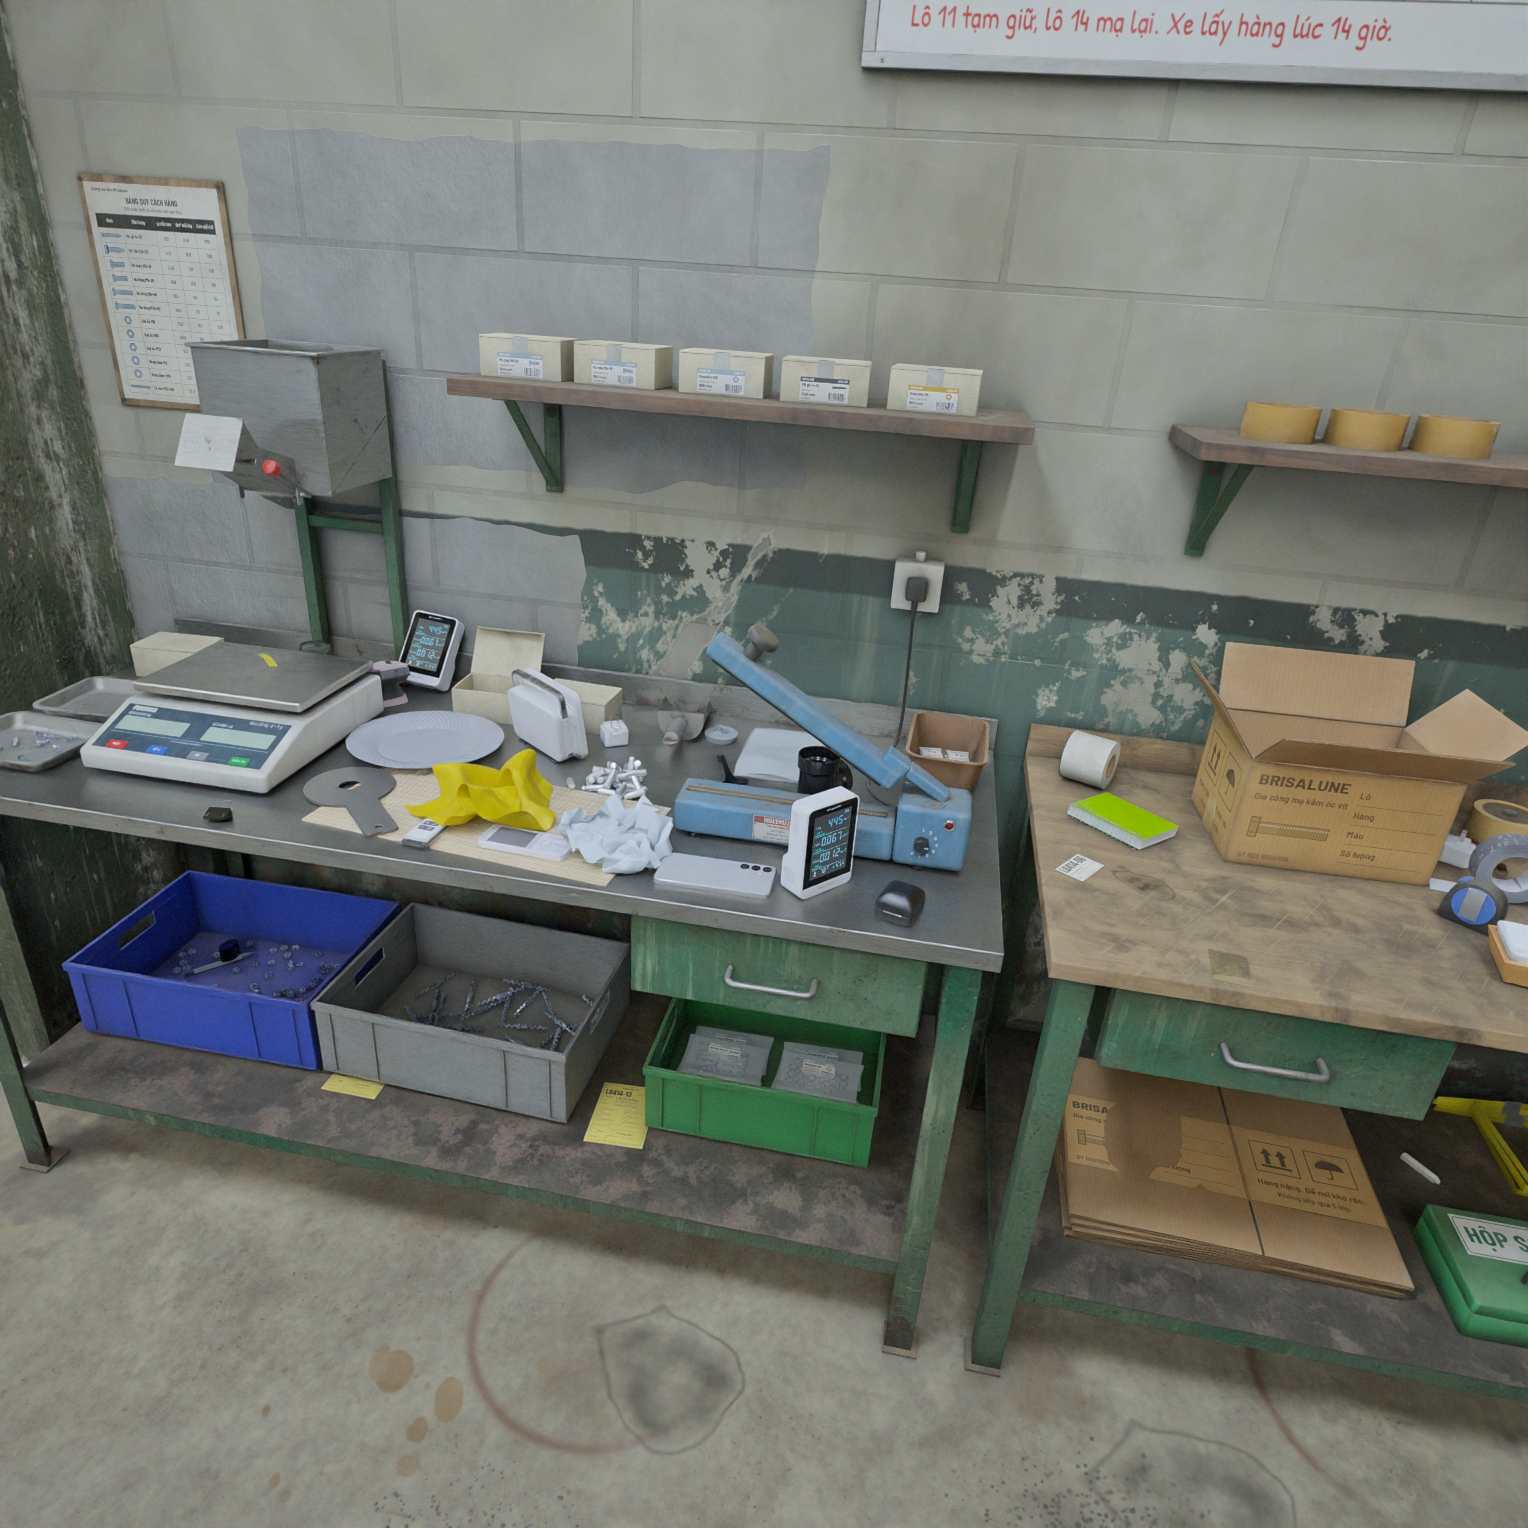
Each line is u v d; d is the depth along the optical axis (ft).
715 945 4.618
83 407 6.412
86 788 5.083
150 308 6.084
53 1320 5.361
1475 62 4.482
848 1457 4.981
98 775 5.215
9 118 5.756
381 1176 6.340
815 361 5.028
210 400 5.445
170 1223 5.939
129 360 6.245
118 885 7.658
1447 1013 4.095
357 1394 5.109
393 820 4.927
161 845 7.814
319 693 5.456
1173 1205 5.522
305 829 4.852
